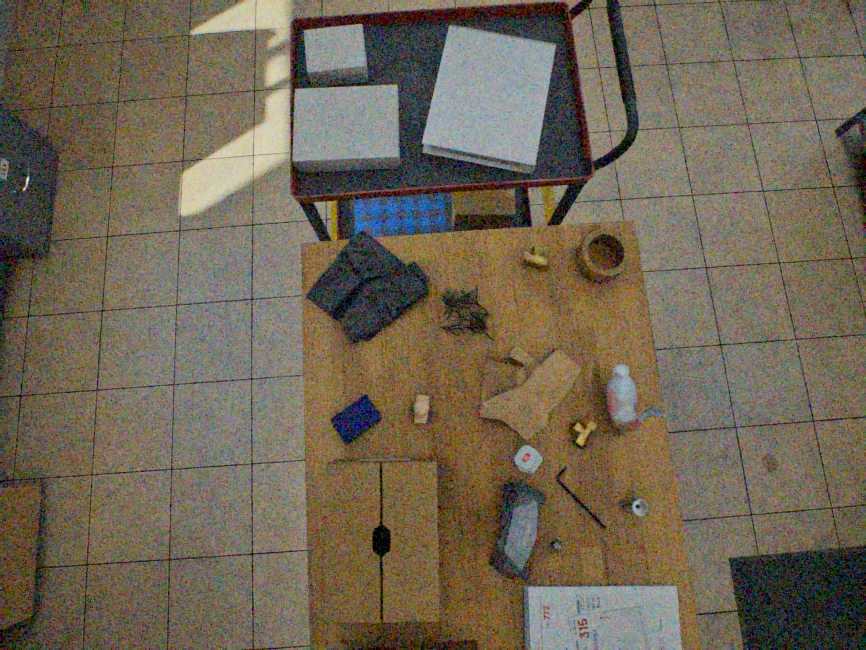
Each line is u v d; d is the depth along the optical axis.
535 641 0.926
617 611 0.935
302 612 1.694
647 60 2.124
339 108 1.119
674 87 2.098
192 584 1.711
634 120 1.015
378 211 1.777
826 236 1.965
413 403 1.021
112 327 1.892
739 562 1.723
